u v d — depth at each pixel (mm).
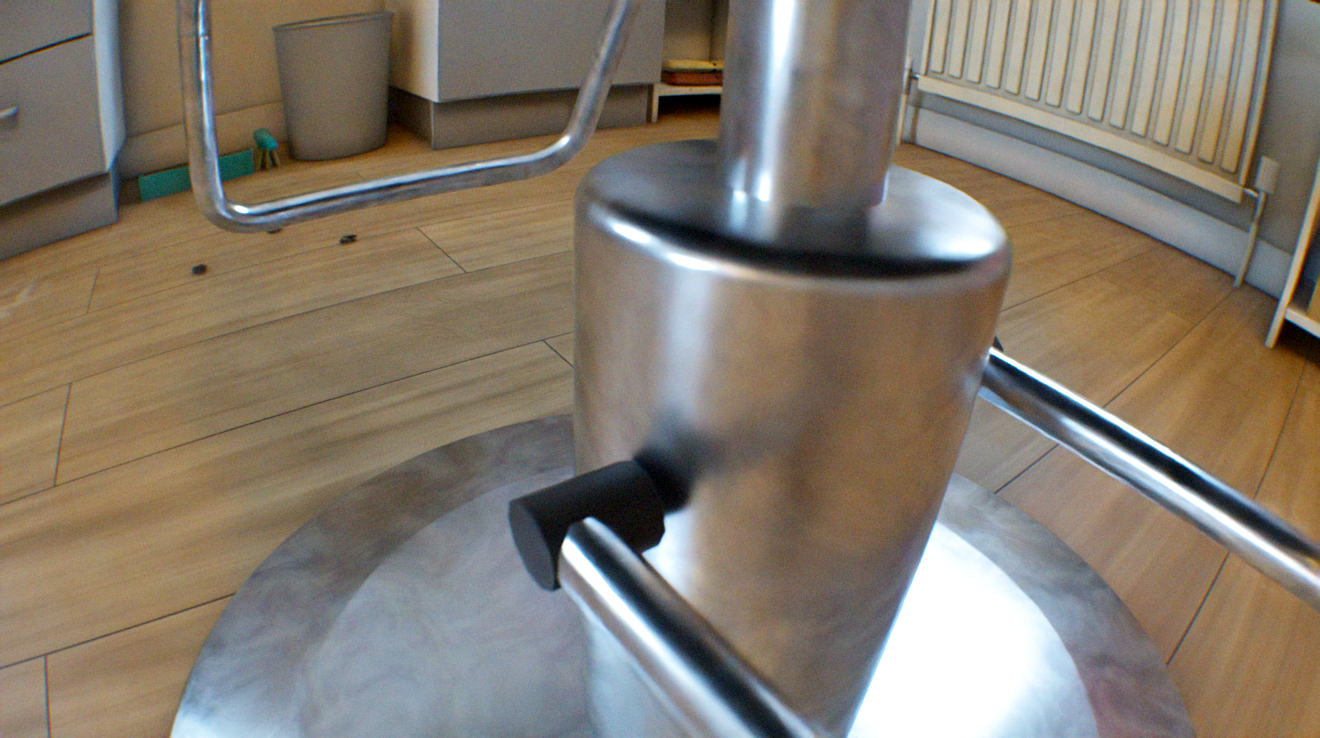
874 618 214
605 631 147
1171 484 197
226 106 1308
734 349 158
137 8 1055
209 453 484
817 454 168
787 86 164
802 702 224
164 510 422
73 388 534
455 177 529
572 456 483
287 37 1115
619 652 144
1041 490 524
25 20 653
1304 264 880
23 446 448
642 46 1429
